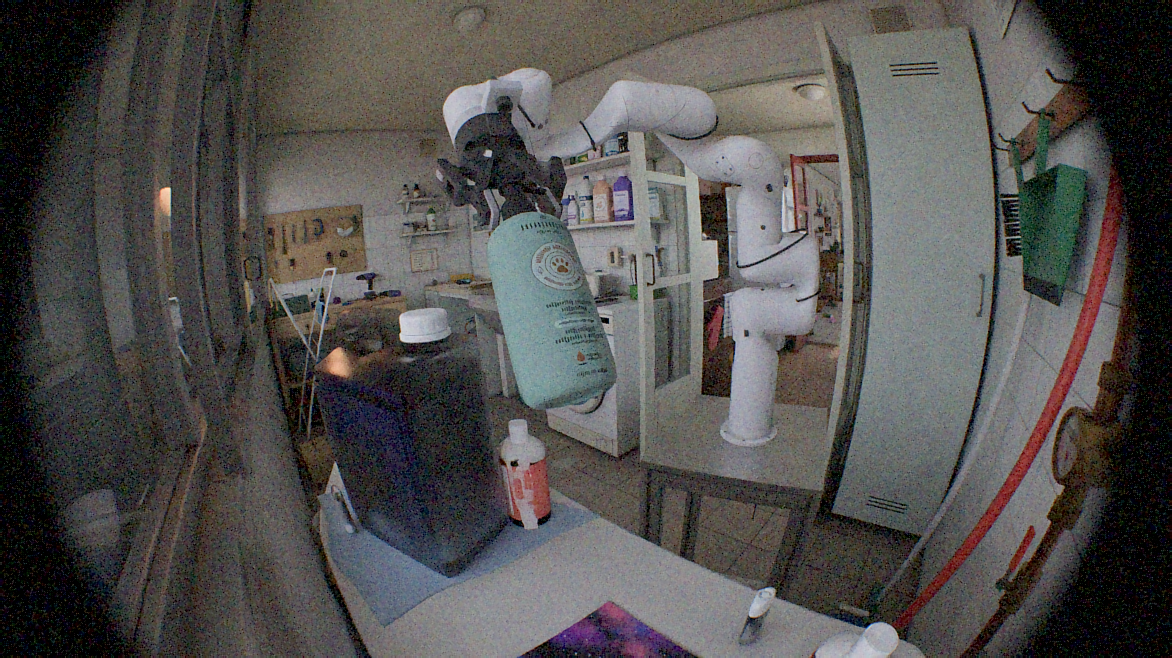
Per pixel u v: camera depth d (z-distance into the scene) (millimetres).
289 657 253
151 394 320
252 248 1611
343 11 1216
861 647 124
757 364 709
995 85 551
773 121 3467
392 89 2300
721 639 266
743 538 1392
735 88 1783
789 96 2676
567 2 1506
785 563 598
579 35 1883
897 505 1097
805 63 1416
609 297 2412
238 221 956
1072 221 252
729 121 3637
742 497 633
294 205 2731
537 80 463
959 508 744
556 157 415
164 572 159
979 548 475
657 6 1539
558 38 1909
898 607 799
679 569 372
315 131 2719
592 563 396
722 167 587
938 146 829
